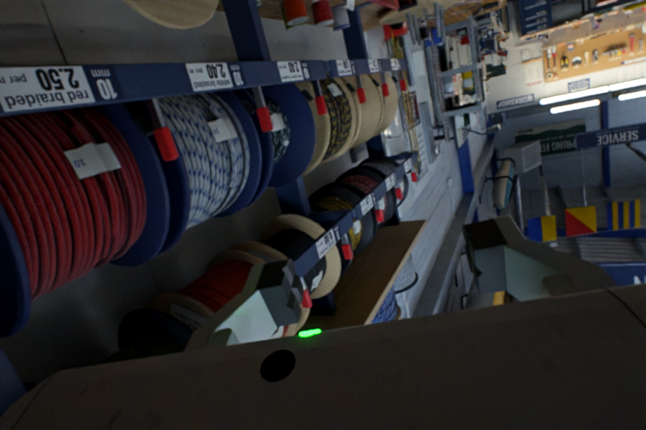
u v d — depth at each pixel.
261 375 0.085
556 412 0.062
